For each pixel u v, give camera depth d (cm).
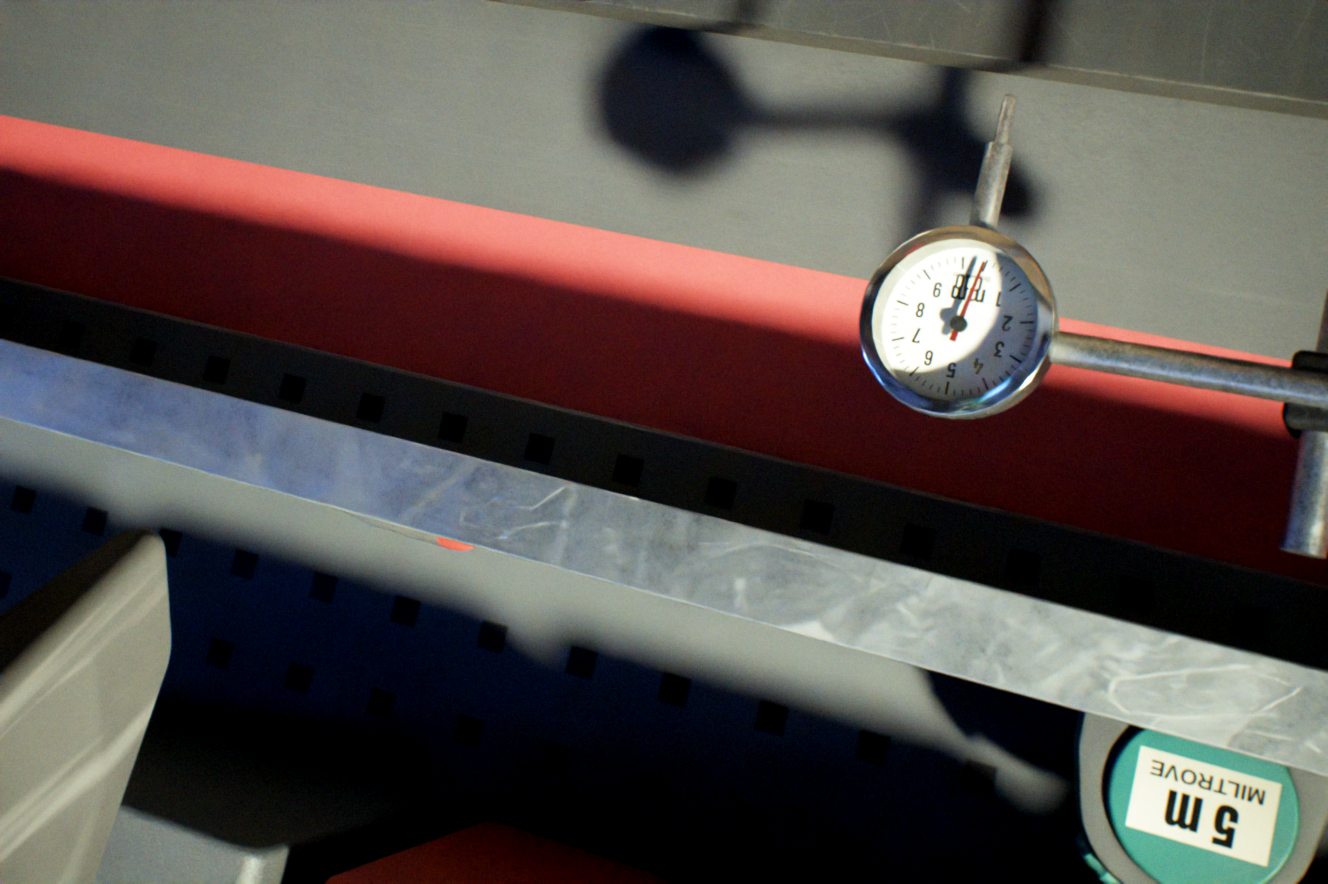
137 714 12.1
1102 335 60.0
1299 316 58.1
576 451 61.8
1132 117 61.4
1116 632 44.4
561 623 60.6
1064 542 55.7
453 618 61.9
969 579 56.4
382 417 64.5
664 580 48.5
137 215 74.1
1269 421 57.7
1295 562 56.5
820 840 56.1
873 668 56.8
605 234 66.9
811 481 58.8
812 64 65.7
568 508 49.9
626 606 59.9
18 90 77.7
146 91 75.4
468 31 70.9
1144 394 59.2
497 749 60.3
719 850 57.1
